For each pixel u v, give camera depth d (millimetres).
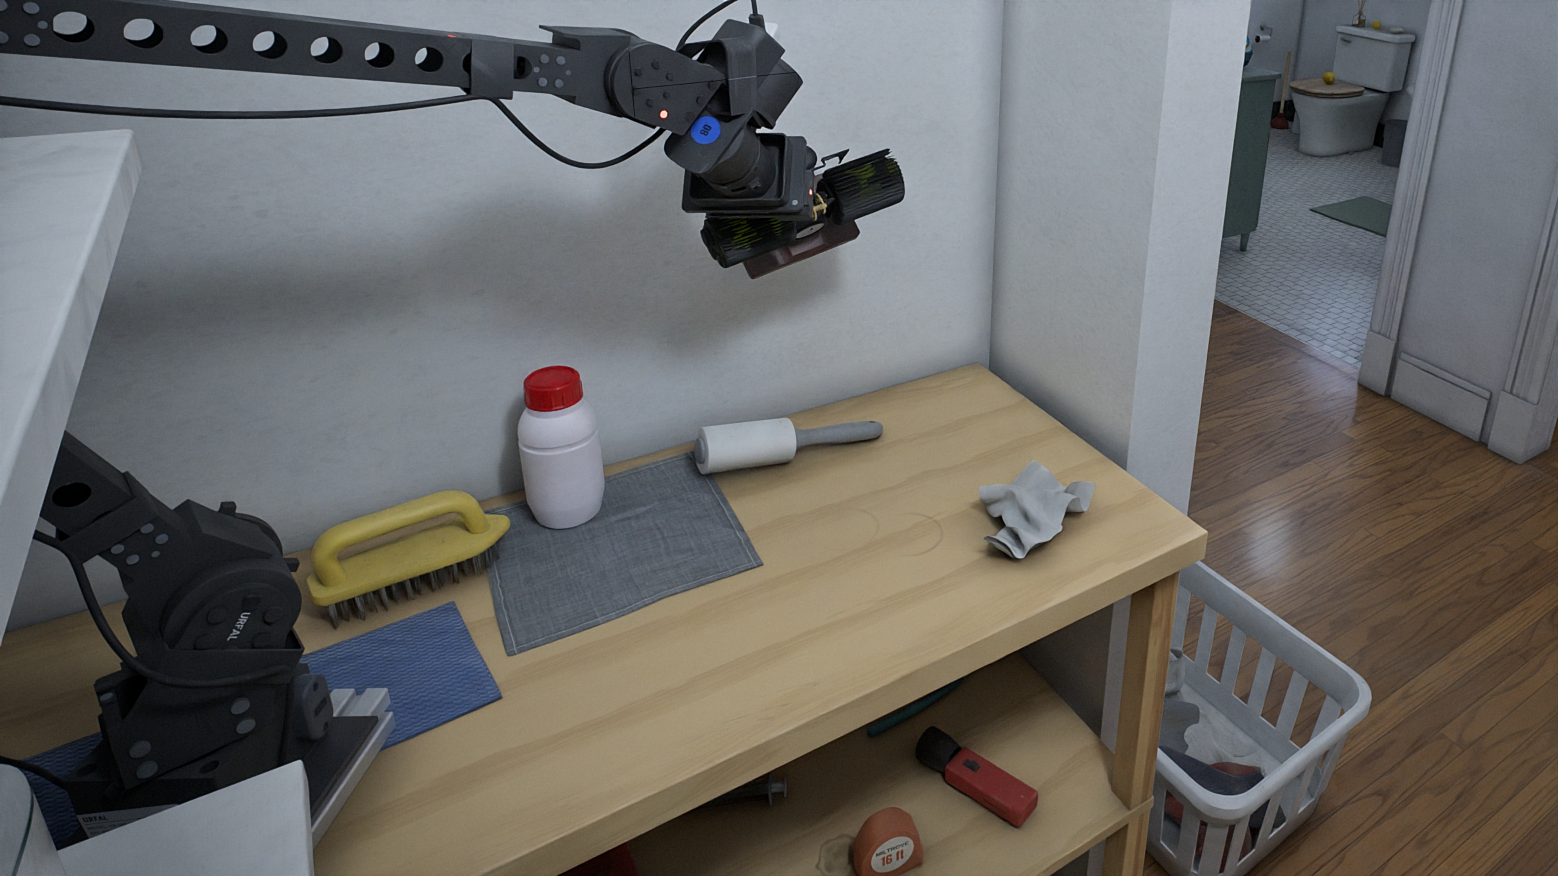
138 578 597
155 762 608
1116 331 1204
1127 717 1214
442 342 1003
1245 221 4457
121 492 579
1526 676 2159
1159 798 1630
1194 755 1796
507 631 897
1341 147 6305
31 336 263
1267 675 1910
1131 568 1033
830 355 1288
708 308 1165
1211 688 2023
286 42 579
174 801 620
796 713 831
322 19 603
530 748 784
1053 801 1251
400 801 734
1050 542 1064
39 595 871
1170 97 1078
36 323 270
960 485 1152
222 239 870
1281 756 1900
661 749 790
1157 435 1249
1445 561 2516
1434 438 3084
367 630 889
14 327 267
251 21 563
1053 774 1288
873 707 868
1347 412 3205
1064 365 1304
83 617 883
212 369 895
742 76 784
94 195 362
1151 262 1142
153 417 880
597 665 867
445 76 643
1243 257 4480
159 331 864
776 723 821
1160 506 1137
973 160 1328
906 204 1286
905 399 1329
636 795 751
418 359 995
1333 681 1796
